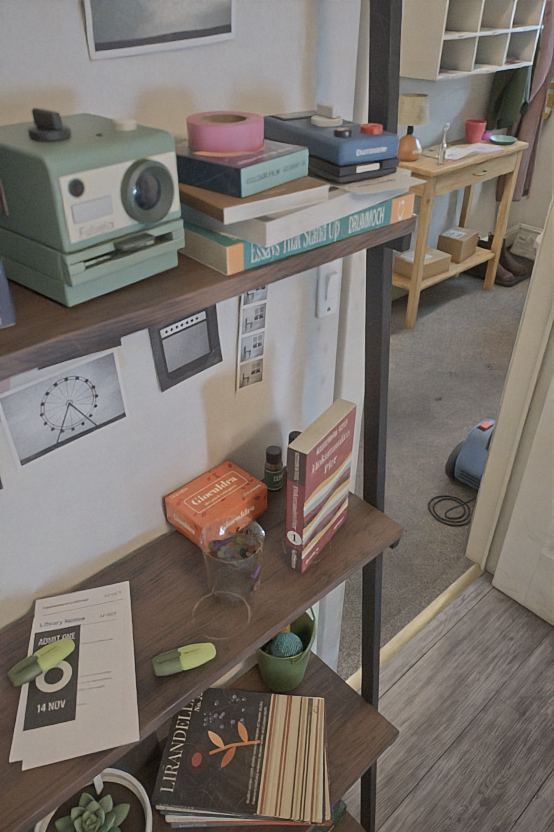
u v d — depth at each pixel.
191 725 0.948
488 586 1.978
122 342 0.649
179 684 0.628
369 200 0.559
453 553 2.087
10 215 0.433
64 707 0.601
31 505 0.659
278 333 0.807
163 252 0.470
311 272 0.800
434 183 2.965
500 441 1.794
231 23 0.579
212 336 0.727
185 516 0.755
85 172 0.397
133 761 0.937
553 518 1.708
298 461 0.653
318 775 0.892
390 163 0.556
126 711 0.600
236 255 0.487
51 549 0.703
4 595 0.686
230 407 0.804
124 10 0.510
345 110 0.723
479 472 2.219
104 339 0.431
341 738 0.995
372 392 0.756
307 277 0.799
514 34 3.178
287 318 0.806
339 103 0.712
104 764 0.573
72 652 0.647
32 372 0.595
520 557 1.844
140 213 0.431
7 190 0.422
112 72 0.529
